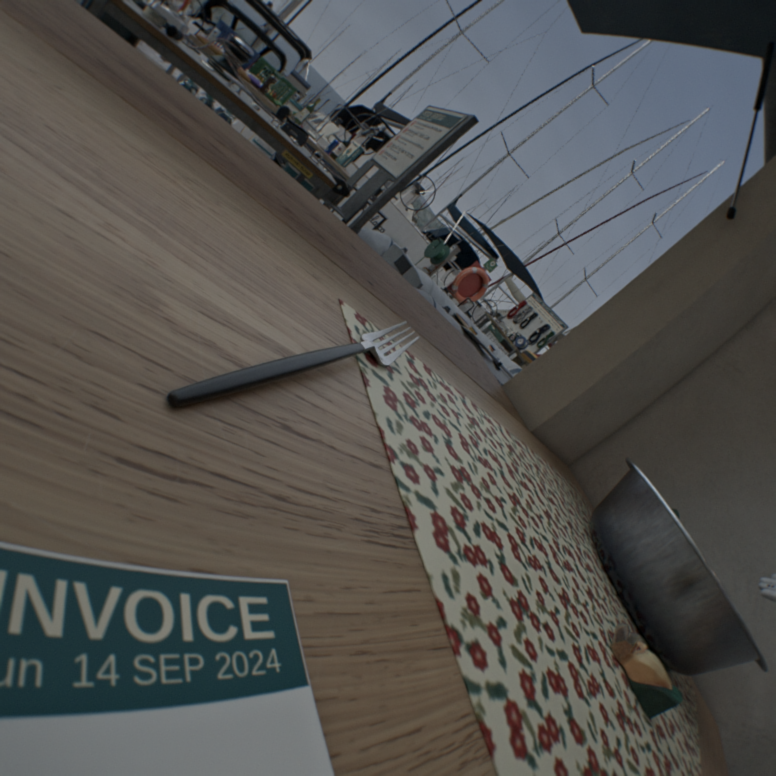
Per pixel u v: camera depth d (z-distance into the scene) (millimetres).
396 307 420
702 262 544
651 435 715
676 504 625
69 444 64
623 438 754
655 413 727
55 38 163
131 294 106
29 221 83
